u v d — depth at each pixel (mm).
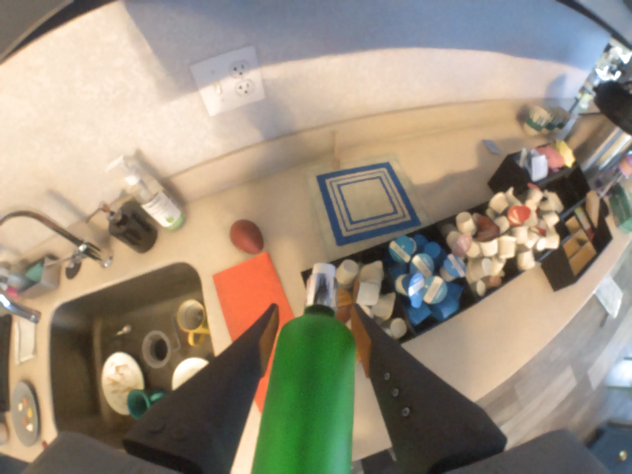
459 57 437
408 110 544
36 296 409
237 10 259
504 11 326
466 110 588
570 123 704
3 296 165
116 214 386
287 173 569
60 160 304
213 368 65
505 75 509
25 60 140
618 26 92
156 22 223
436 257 309
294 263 460
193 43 277
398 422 51
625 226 407
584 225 390
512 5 310
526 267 292
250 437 305
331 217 503
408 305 300
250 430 311
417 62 433
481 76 501
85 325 522
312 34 333
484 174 548
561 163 401
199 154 468
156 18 218
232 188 558
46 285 399
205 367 65
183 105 361
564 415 775
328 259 459
